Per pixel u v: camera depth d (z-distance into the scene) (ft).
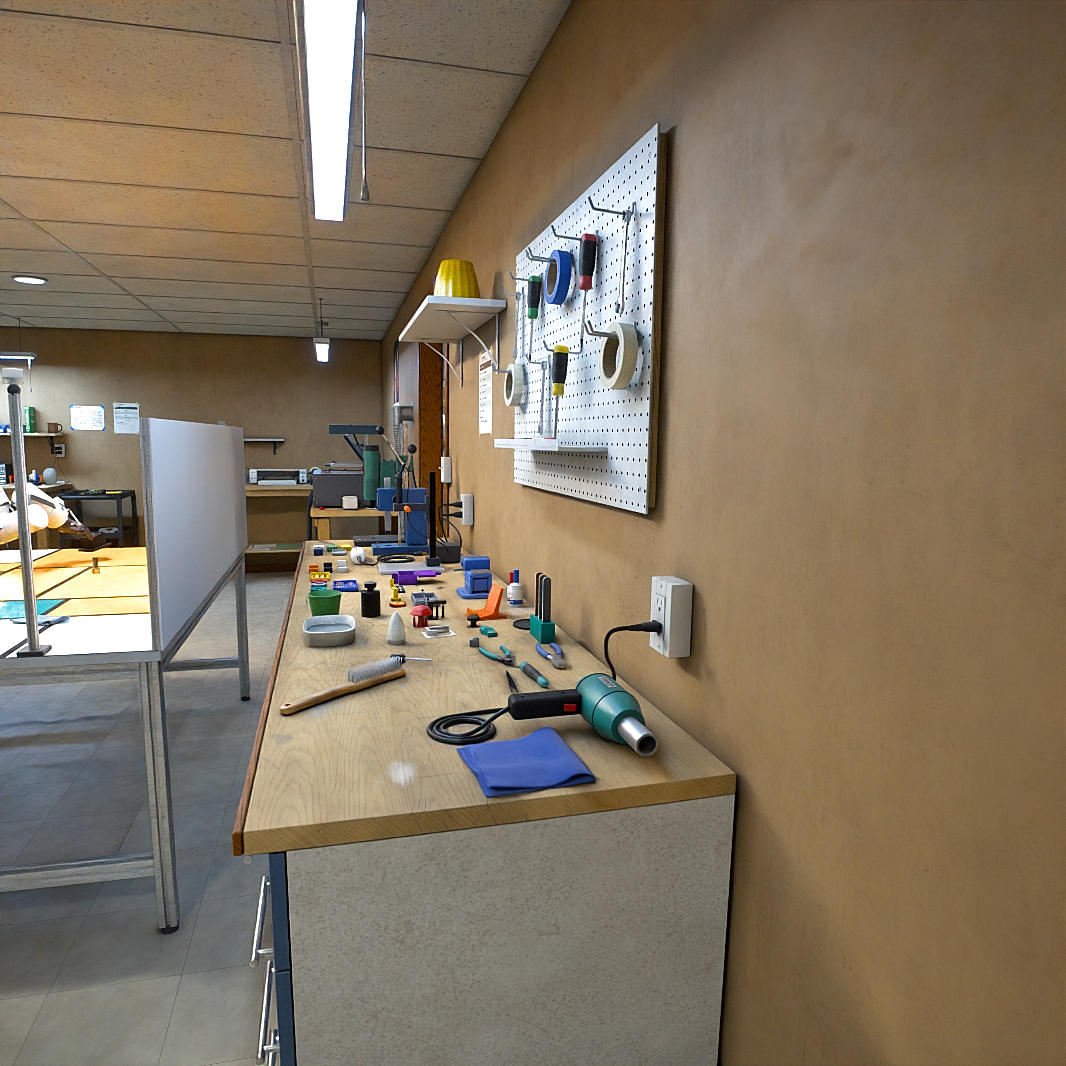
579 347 4.892
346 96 4.419
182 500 6.924
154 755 6.166
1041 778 1.833
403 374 17.231
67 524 9.696
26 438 21.349
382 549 8.998
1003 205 1.897
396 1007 2.923
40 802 8.607
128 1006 5.519
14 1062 4.962
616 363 4.325
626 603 4.467
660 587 3.697
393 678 4.367
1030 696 1.861
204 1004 5.567
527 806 2.944
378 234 11.293
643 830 3.114
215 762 9.803
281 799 2.907
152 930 6.405
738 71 3.106
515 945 3.027
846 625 2.546
